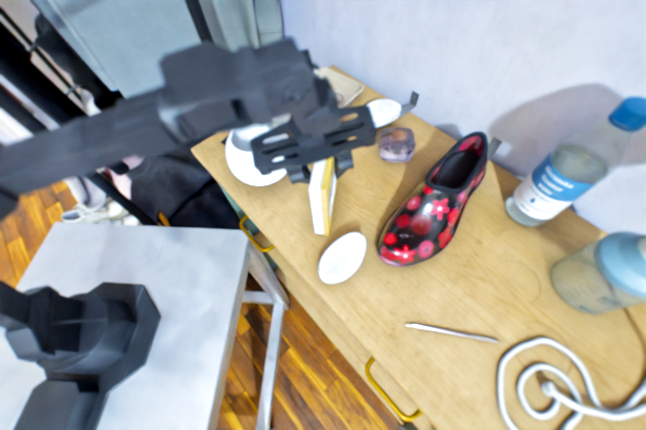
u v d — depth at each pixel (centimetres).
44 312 41.9
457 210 44.4
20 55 77.0
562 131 44.6
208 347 53.2
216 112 23.4
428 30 51.1
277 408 104.5
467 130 57.3
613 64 35.8
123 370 51.3
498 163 56.5
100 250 64.7
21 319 37.8
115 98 117.0
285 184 55.1
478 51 46.9
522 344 38.7
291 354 113.1
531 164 51.5
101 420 48.5
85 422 47.3
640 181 40.9
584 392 36.2
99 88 114.6
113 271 62.0
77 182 117.9
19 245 145.6
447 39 49.5
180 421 47.8
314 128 27.8
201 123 23.9
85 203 137.1
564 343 39.0
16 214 155.5
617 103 37.7
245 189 55.1
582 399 35.8
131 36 63.8
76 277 61.8
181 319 56.1
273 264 118.0
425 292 43.5
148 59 68.7
